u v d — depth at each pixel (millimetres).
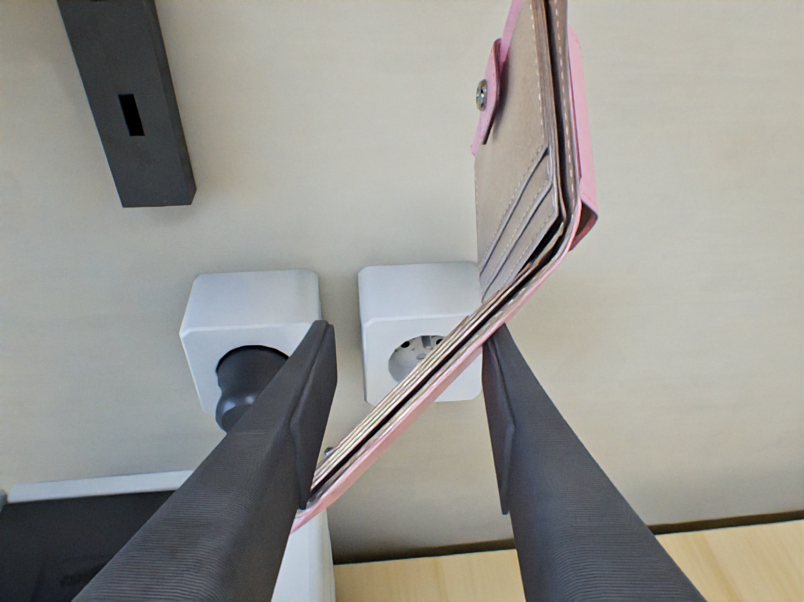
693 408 406
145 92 218
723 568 409
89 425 358
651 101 255
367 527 469
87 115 235
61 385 333
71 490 287
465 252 299
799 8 234
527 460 76
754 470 471
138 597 55
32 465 378
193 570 58
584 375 371
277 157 256
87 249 276
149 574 58
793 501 515
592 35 234
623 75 246
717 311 345
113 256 280
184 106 237
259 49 226
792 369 389
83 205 261
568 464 73
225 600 58
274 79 234
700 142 270
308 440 94
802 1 232
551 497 68
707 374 383
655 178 281
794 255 322
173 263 286
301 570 258
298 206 272
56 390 335
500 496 91
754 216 302
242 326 263
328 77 235
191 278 293
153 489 290
